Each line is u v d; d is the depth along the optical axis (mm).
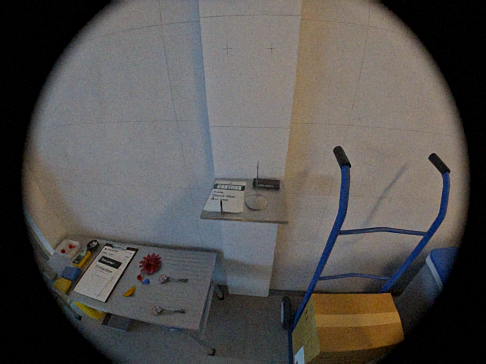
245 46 495
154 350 1016
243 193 650
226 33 481
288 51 493
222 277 1251
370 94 578
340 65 543
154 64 585
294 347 992
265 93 560
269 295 1323
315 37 510
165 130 712
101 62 585
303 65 555
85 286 839
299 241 987
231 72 536
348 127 645
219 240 1038
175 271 949
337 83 572
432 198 770
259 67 522
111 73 606
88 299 796
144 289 864
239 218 562
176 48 555
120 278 899
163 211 953
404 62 509
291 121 654
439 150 647
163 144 745
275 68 520
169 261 996
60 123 724
